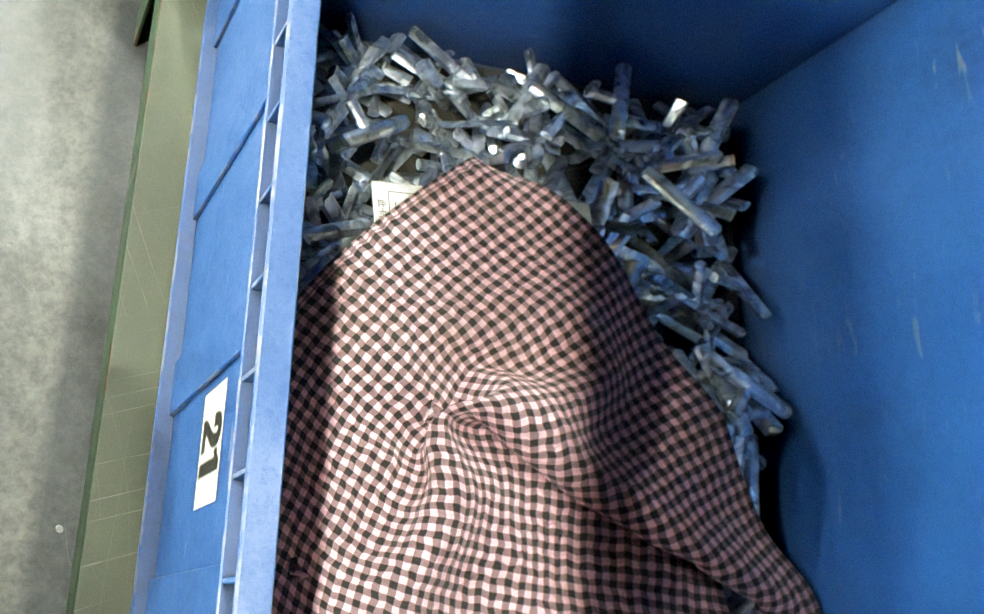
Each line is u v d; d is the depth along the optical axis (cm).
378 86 60.8
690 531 51.0
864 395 52.5
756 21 58.2
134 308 59.2
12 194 73.8
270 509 34.8
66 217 73.7
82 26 79.1
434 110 63.2
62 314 71.3
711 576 51.2
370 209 60.0
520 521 51.6
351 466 52.2
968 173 48.9
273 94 42.9
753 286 61.7
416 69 61.0
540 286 54.9
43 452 68.0
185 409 53.1
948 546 46.5
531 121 61.4
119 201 74.6
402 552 49.2
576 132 63.8
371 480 52.0
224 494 41.7
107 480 55.8
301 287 56.0
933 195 50.6
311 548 50.4
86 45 78.5
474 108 64.0
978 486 45.6
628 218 59.2
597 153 63.0
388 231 55.5
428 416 53.6
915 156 52.0
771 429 56.5
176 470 52.5
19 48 77.7
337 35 63.5
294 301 37.4
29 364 69.9
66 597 65.2
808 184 58.8
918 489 48.5
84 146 75.7
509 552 50.6
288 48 40.9
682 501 52.0
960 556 45.9
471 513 49.6
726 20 58.5
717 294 61.8
